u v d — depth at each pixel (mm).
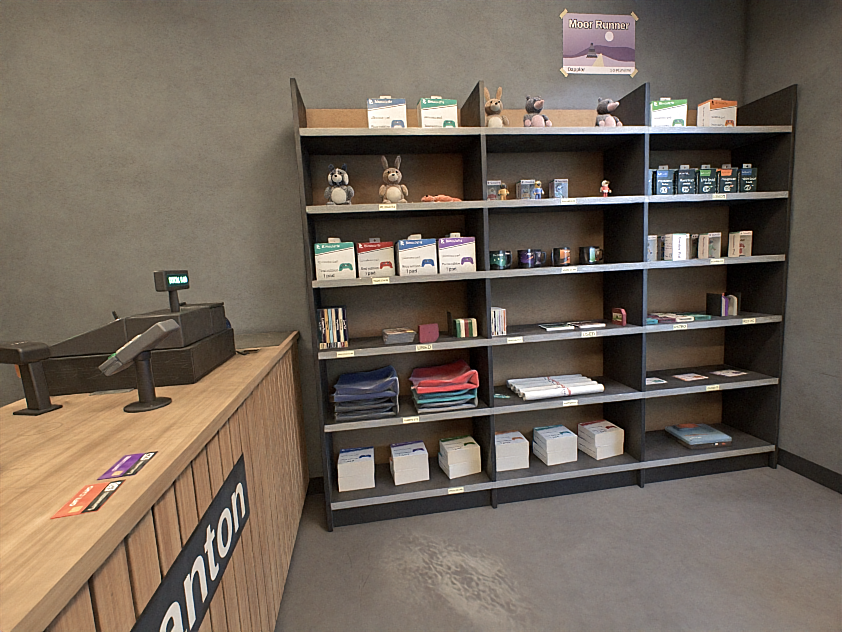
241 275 2072
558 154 2235
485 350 1982
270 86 1996
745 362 2388
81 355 1138
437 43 2089
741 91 2367
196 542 781
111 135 1919
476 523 1932
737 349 2434
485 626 1384
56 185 1908
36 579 430
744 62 2347
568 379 2253
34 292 1943
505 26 2130
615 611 1416
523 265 2078
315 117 2031
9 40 1819
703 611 1398
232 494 997
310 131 1721
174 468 693
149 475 645
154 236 1993
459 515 1999
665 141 2130
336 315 1900
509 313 2294
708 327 2492
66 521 532
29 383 976
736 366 2448
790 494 2029
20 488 625
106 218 1954
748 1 2300
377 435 2258
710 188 2169
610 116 2058
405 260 1902
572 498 2091
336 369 2184
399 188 1926
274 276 2097
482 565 1663
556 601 1470
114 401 1049
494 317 2013
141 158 1948
